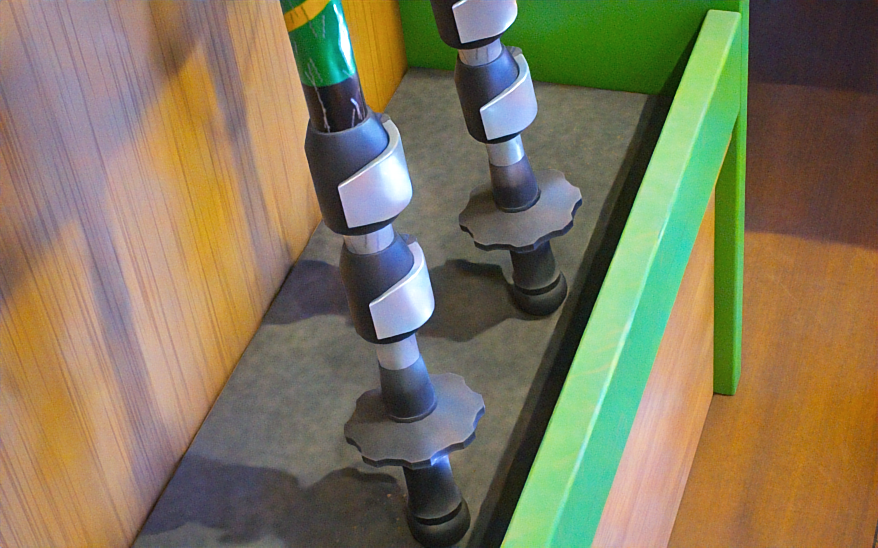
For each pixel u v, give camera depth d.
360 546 0.610
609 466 0.612
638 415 0.717
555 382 0.661
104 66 0.557
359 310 0.543
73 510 0.580
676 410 0.811
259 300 0.705
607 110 0.788
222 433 0.660
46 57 0.522
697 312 0.827
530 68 0.811
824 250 0.997
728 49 0.729
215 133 0.643
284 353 0.690
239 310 0.688
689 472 0.882
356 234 0.523
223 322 0.675
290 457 0.647
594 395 0.584
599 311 0.615
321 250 0.735
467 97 0.617
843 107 1.096
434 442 0.563
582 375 0.592
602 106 0.790
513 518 0.548
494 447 0.639
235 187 0.667
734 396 0.918
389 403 0.569
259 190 0.689
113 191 0.575
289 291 0.718
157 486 0.640
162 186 0.608
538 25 0.792
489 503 0.619
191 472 0.646
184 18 0.605
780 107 1.104
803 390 0.916
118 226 0.582
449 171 0.767
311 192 0.742
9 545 0.543
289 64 0.699
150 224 0.604
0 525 0.537
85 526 0.590
